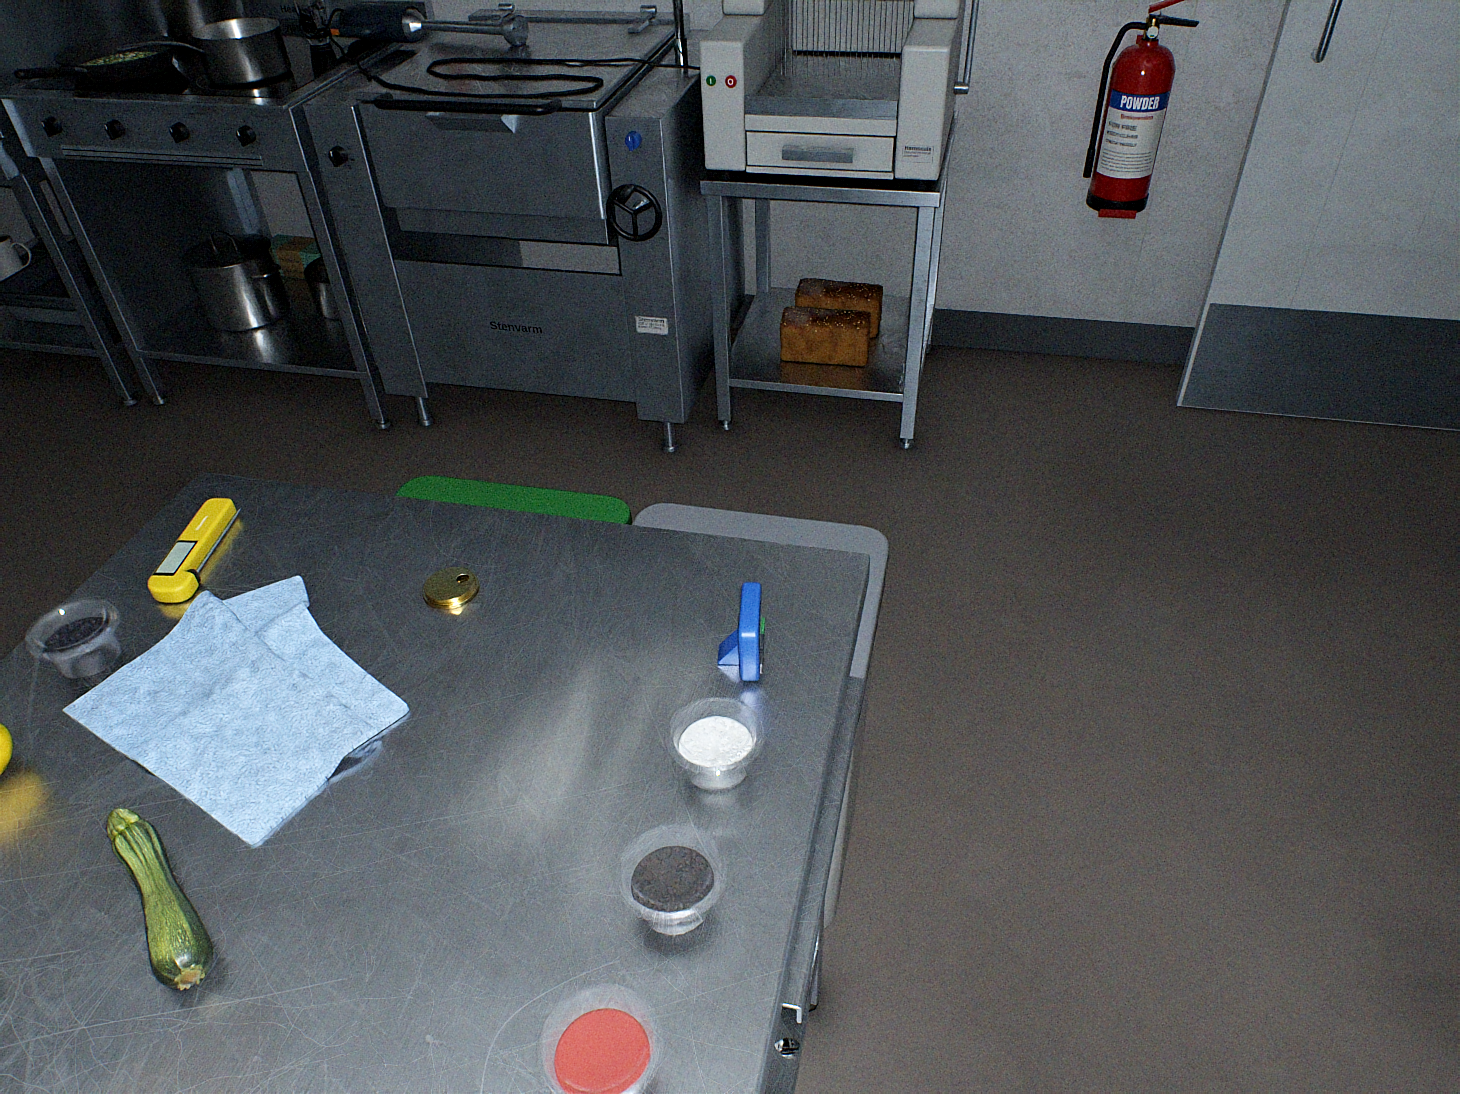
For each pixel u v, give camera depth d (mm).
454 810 847
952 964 1672
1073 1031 1583
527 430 2925
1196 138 2672
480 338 2682
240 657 971
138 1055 703
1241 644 2187
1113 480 2642
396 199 2465
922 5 2300
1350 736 1992
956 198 2913
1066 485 2633
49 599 2446
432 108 2224
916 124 2251
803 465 2744
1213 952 1671
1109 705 2074
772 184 2402
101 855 827
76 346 3021
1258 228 2533
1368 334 2631
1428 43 2216
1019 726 2042
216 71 2456
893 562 2431
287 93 2414
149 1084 688
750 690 935
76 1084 690
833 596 1026
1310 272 2570
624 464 2779
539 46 2562
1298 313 2638
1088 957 1672
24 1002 735
